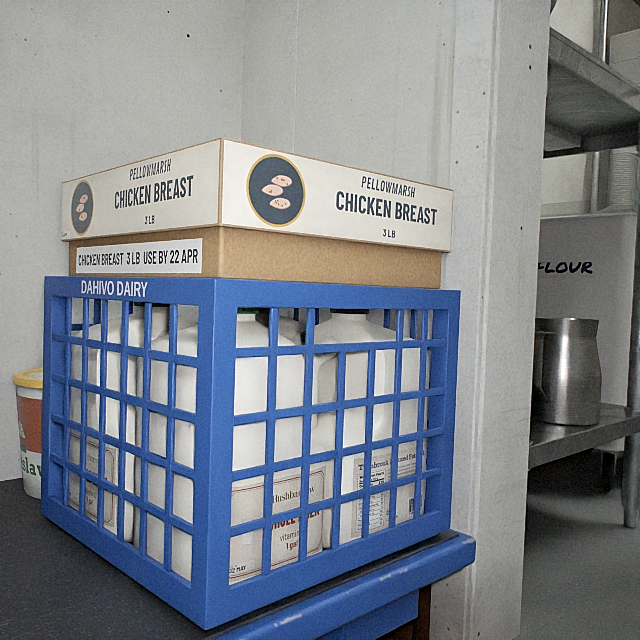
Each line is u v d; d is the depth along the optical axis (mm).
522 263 839
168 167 546
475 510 799
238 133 1156
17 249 904
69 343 670
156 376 558
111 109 989
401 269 646
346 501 595
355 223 589
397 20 890
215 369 480
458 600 806
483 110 777
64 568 604
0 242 888
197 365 493
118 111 997
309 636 549
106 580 582
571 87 1110
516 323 837
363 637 630
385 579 618
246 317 587
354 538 629
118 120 997
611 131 1385
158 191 559
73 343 660
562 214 2039
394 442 641
